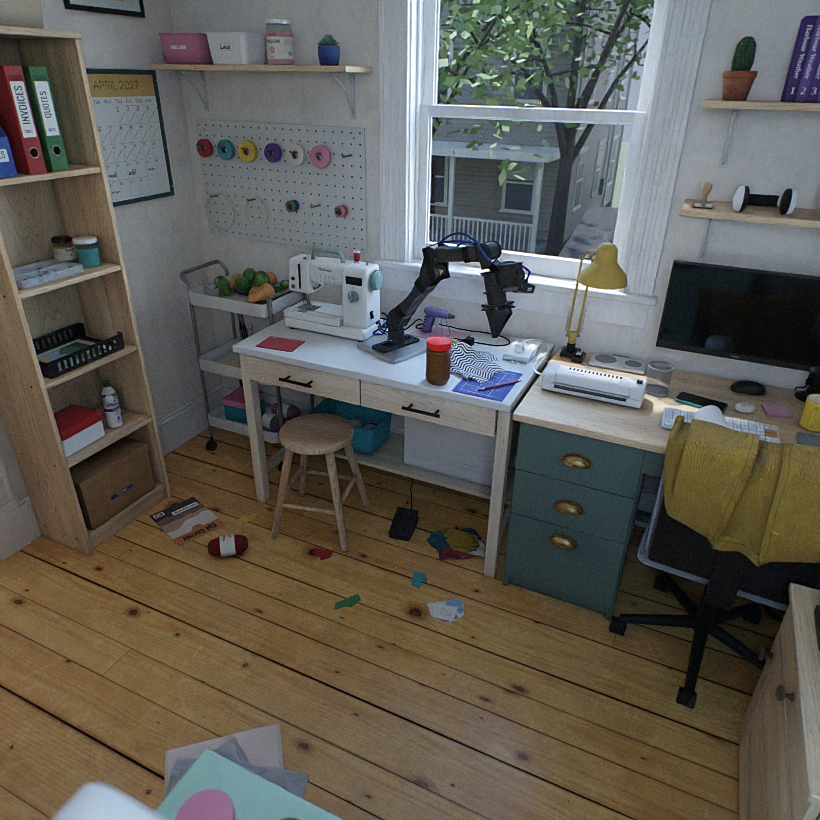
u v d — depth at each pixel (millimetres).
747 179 2007
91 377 2619
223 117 2736
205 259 3120
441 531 2562
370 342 2428
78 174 2086
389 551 2519
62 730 1813
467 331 2595
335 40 2287
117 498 2561
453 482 2617
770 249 2061
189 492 2855
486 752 1773
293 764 1734
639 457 1886
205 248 3090
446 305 2655
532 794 1670
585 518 2058
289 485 2585
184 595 2290
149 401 2578
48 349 2397
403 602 2275
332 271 2423
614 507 1994
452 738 1809
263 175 2747
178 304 3019
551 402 2067
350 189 2596
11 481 2426
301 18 2406
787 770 1273
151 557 2468
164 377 3037
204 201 2972
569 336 2394
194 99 2761
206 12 2564
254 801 941
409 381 2159
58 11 2210
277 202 2774
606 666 2039
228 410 3110
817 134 1884
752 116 1933
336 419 2556
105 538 2545
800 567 1562
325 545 2546
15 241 2212
